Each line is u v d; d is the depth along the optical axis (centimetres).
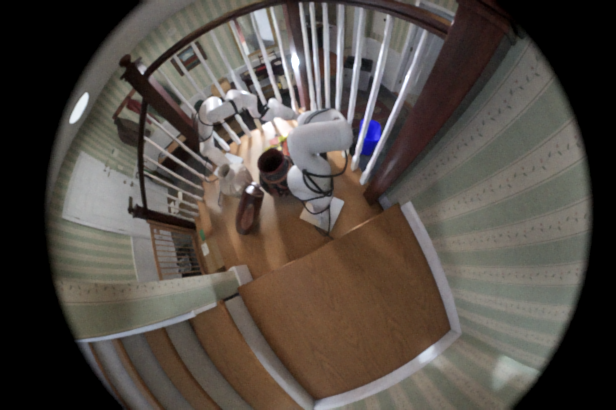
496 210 23.0
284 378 49.8
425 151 37.2
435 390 24.6
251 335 55.6
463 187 32.8
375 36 158.4
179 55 78.4
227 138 224.1
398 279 65.3
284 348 60.2
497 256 24.7
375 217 72.5
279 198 97.5
